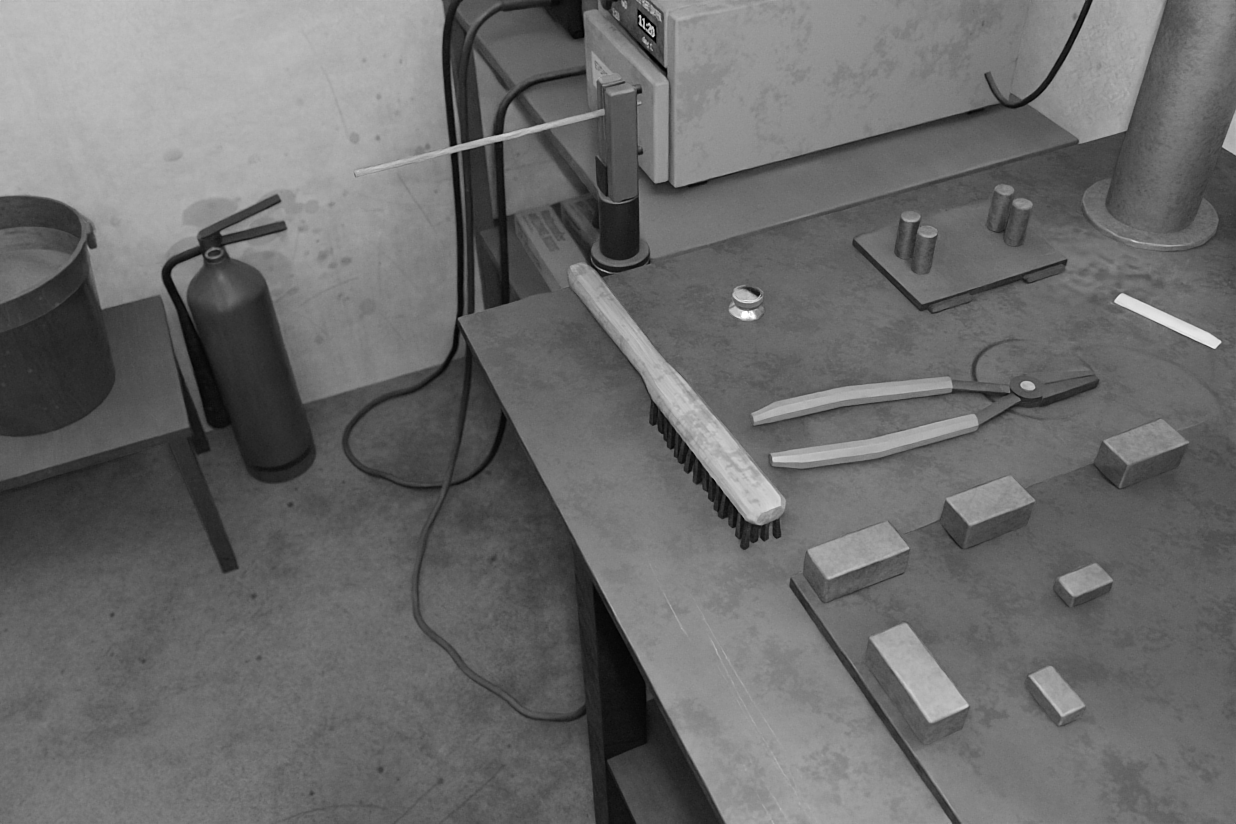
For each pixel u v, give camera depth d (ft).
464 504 6.235
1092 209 3.193
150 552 6.046
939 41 4.009
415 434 6.650
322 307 6.500
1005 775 1.935
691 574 2.311
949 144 4.200
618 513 2.437
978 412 2.597
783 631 2.203
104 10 5.069
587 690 3.869
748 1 3.611
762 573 2.308
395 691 5.376
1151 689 2.049
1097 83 4.208
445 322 6.920
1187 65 2.800
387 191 6.202
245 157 5.758
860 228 3.191
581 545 2.375
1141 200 3.065
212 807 4.970
